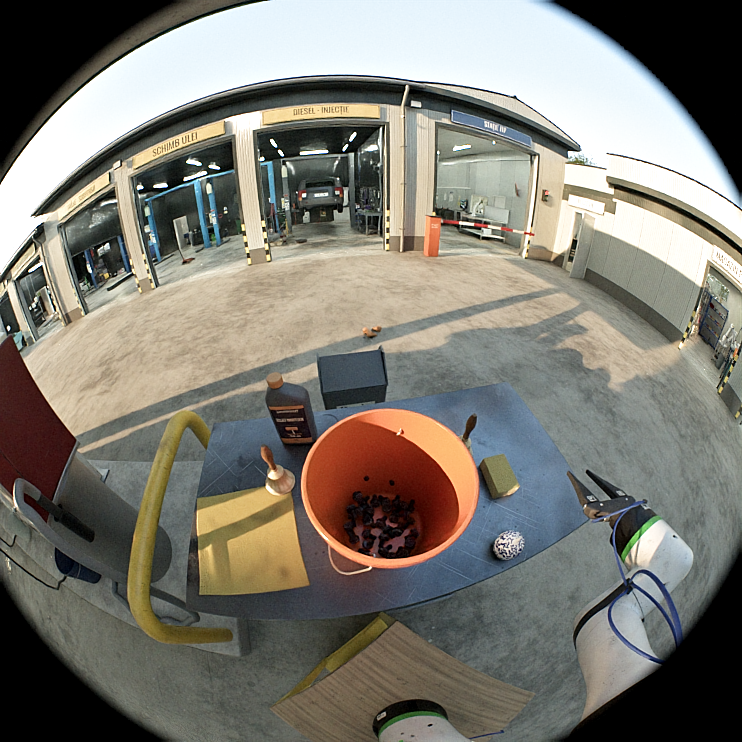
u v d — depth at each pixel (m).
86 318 4.744
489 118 3.935
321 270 4.933
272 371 2.374
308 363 2.459
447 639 0.734
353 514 0.512
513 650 0.590
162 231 10.573
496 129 4.114
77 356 2.922
